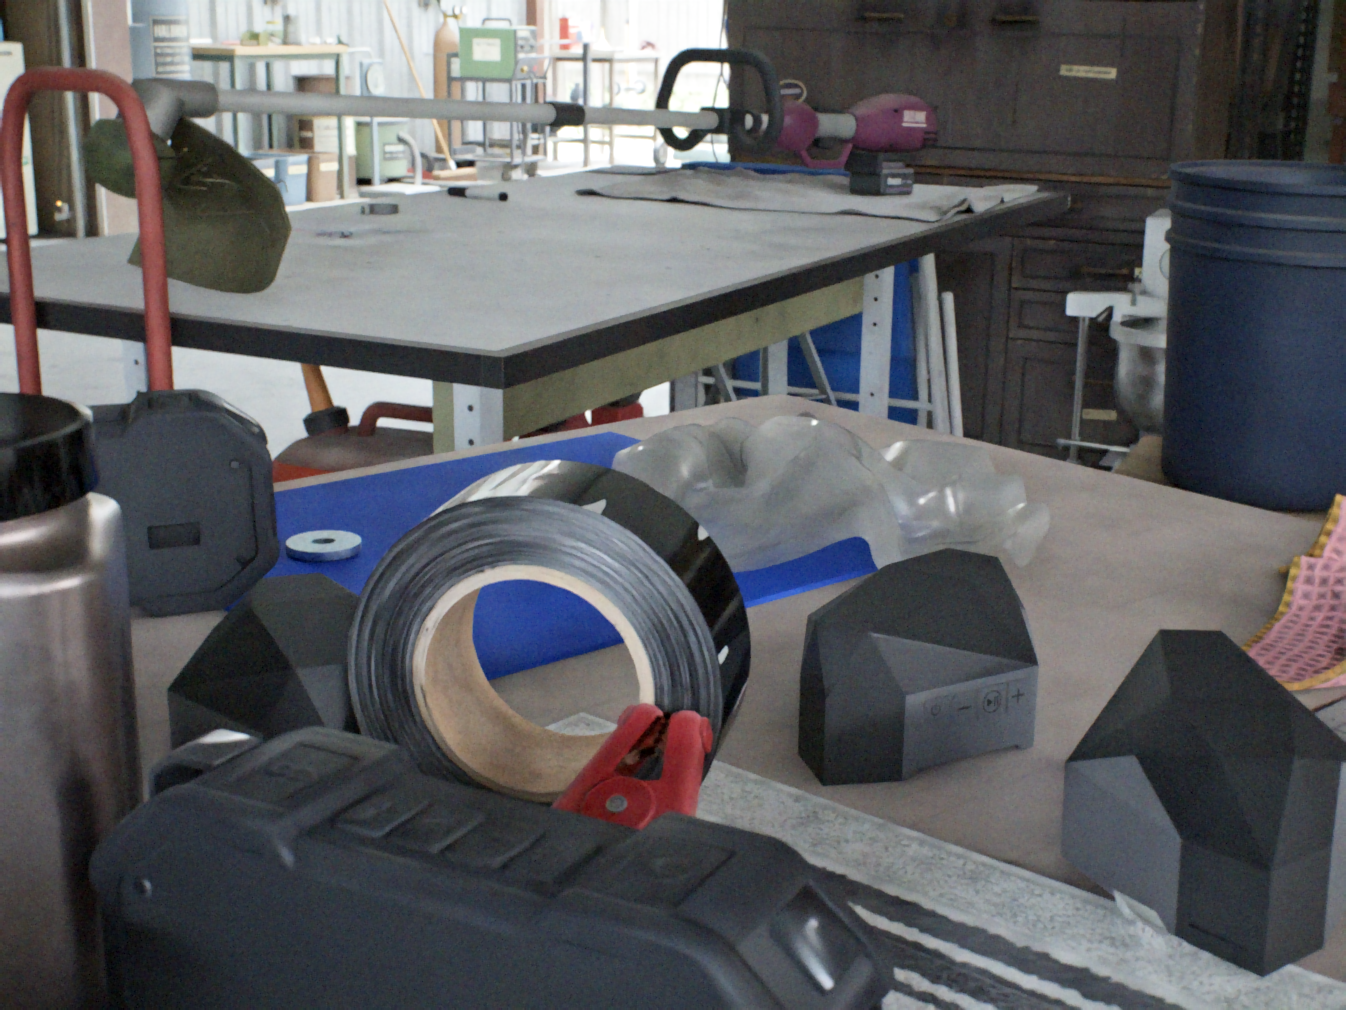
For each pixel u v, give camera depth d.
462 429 2.284
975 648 0.708
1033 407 4.173
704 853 0.408
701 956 0.368
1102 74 3.926
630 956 0.376
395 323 1.857
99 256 2.305
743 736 0.739
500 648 0.827
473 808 0.438
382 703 0.614
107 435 0.835
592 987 0.385
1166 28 3.841
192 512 0.856
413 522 1.026
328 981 0.422
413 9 11.490
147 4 8.666
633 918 0.378
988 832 0.656
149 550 0.855
